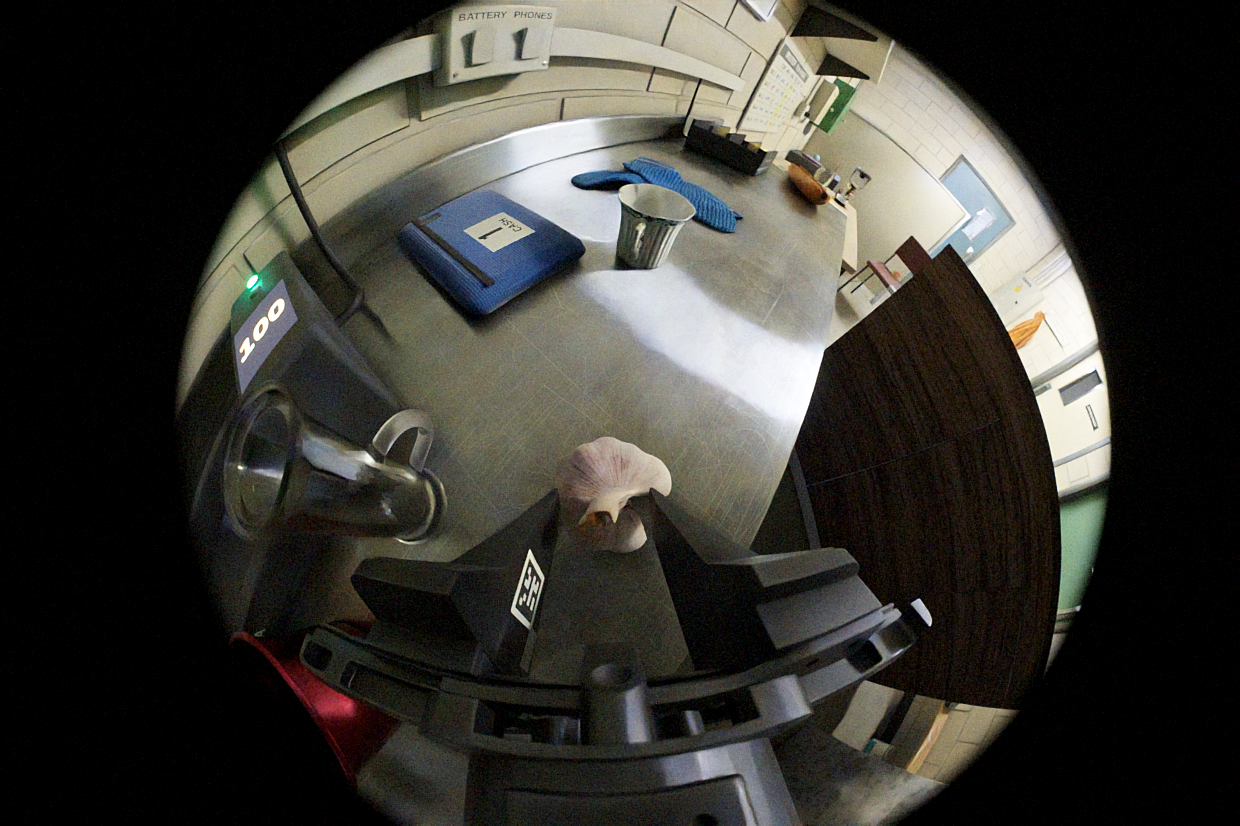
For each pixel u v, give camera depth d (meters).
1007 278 1.363
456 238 0.170
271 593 0.054
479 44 0.062
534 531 0.084
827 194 0.421
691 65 0.234
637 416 0.178
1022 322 1.120
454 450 0.145
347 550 0.105
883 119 1.185
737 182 0.375
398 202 0.158
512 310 0.183
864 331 0.777
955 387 0.501
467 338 0.168
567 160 0.286
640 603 0.142
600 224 0.238
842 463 0.952
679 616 0.089
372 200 0.132
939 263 0.450
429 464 0.138
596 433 0.169
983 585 0.372
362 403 0.100
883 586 0.743
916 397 0.633
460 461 0.144
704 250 0.258
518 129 0.202
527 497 0.147
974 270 1.711
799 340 0.245
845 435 0.929
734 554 0.074
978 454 0.444
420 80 0.071
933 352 0.552
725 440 0.188
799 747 0.686
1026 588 0.228
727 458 0.184
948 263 0.423
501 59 0.092
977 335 0.404
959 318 0.445
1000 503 0.368
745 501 0.176
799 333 0.249
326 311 0.102
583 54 0.139
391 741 0.063
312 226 0.091
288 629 0.064
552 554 0.103
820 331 0.261
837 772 0.435
